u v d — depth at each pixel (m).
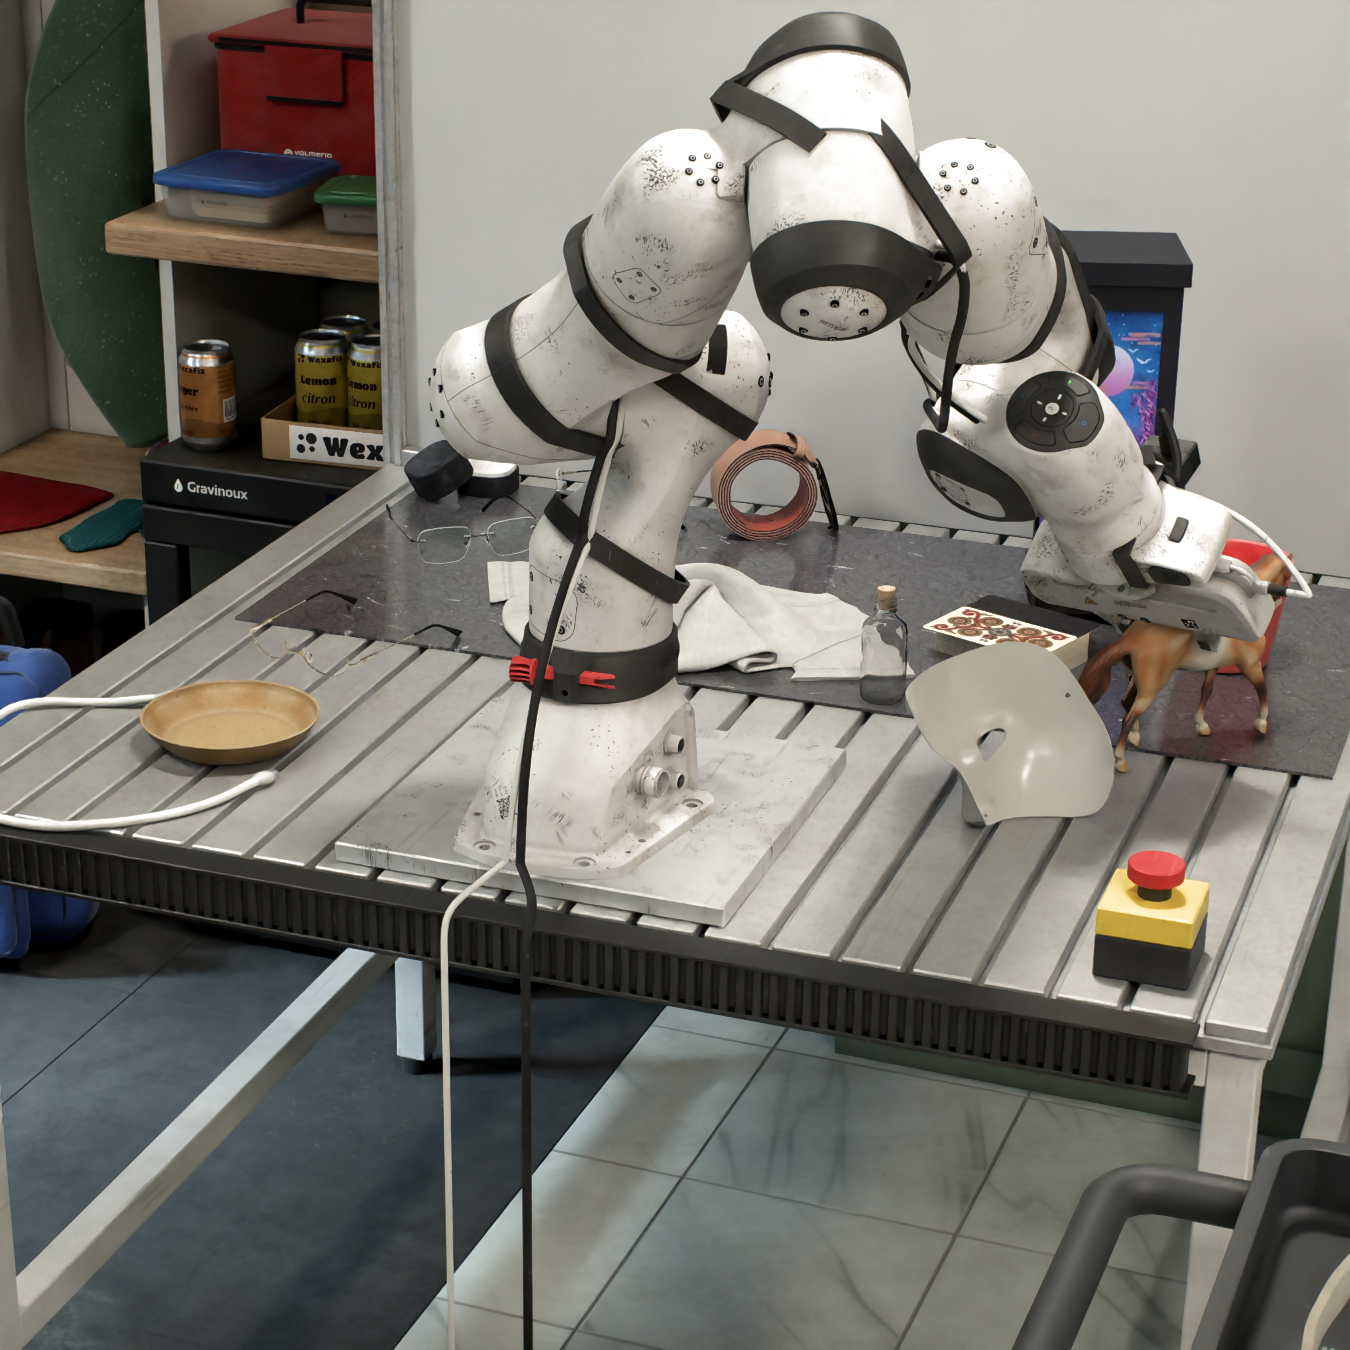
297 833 2.260
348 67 3.397
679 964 2.094
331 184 3.309
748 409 2.167
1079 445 2.122
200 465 3.414
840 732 2.459
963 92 2.789
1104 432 2.128
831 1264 3.012
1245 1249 1.530
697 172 1.896
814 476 2.980
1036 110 2.771
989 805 2.299
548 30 2.907
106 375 3.820
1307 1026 3.117
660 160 1.901
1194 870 2.220
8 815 2.295
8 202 3.924
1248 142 2.715
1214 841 2.269
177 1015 3.484
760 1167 3.185
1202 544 2.207
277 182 3.292
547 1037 3.447
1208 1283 2.086
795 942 2.101
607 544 2.160
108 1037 3.433
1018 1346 1.466
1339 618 2.719
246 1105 2.912
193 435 3.448
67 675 3.527
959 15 2.764
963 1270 3.006
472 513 2.964
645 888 2.142
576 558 2.152
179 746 2.355
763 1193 3.137
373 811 2.260
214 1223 3.068
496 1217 3.086
